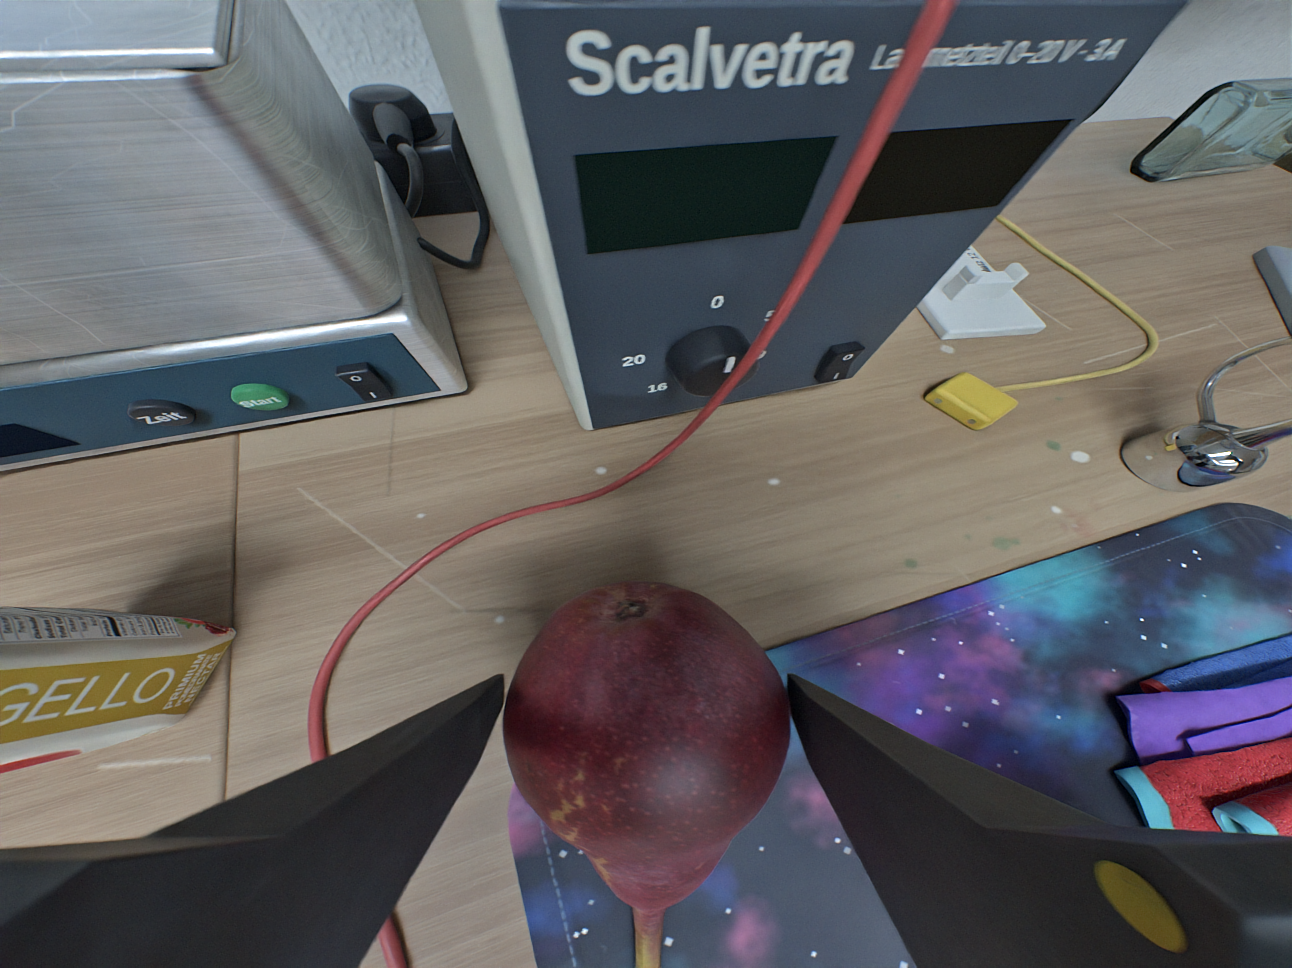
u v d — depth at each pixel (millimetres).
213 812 53
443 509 166
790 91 74
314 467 172
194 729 126
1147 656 152
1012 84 84
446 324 196
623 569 159
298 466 172
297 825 51
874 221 109
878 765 70
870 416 203
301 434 180
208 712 129
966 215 116
